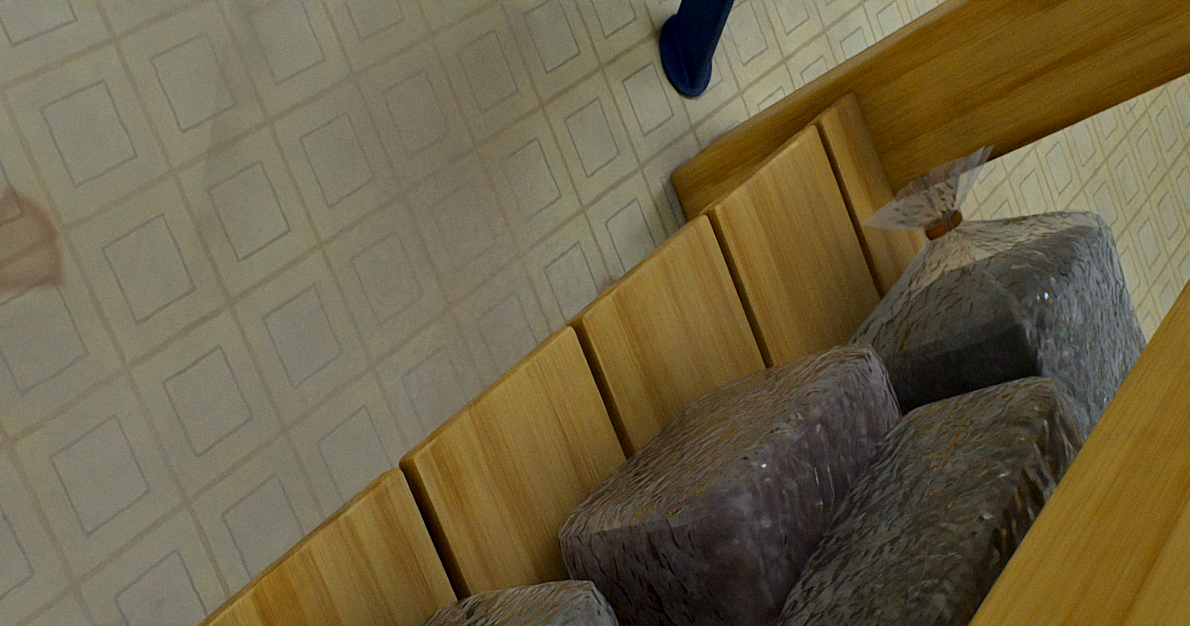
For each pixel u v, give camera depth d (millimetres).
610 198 926
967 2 724
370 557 530
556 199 892
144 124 705
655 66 979
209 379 705
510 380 593
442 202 828
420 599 543
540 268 873
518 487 586
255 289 732
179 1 730
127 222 689
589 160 919
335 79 790
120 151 693
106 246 680
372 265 786
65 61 681
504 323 845
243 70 750
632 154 948
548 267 877
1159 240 1487
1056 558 175
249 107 748
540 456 597
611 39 953
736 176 913
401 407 783
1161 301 1466
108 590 652
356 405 763
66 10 686
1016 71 716
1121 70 670
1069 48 687
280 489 722
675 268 675
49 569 635
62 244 665
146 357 684
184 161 716
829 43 1130
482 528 569
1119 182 1446
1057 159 1362
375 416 770
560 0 925
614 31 956
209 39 738
